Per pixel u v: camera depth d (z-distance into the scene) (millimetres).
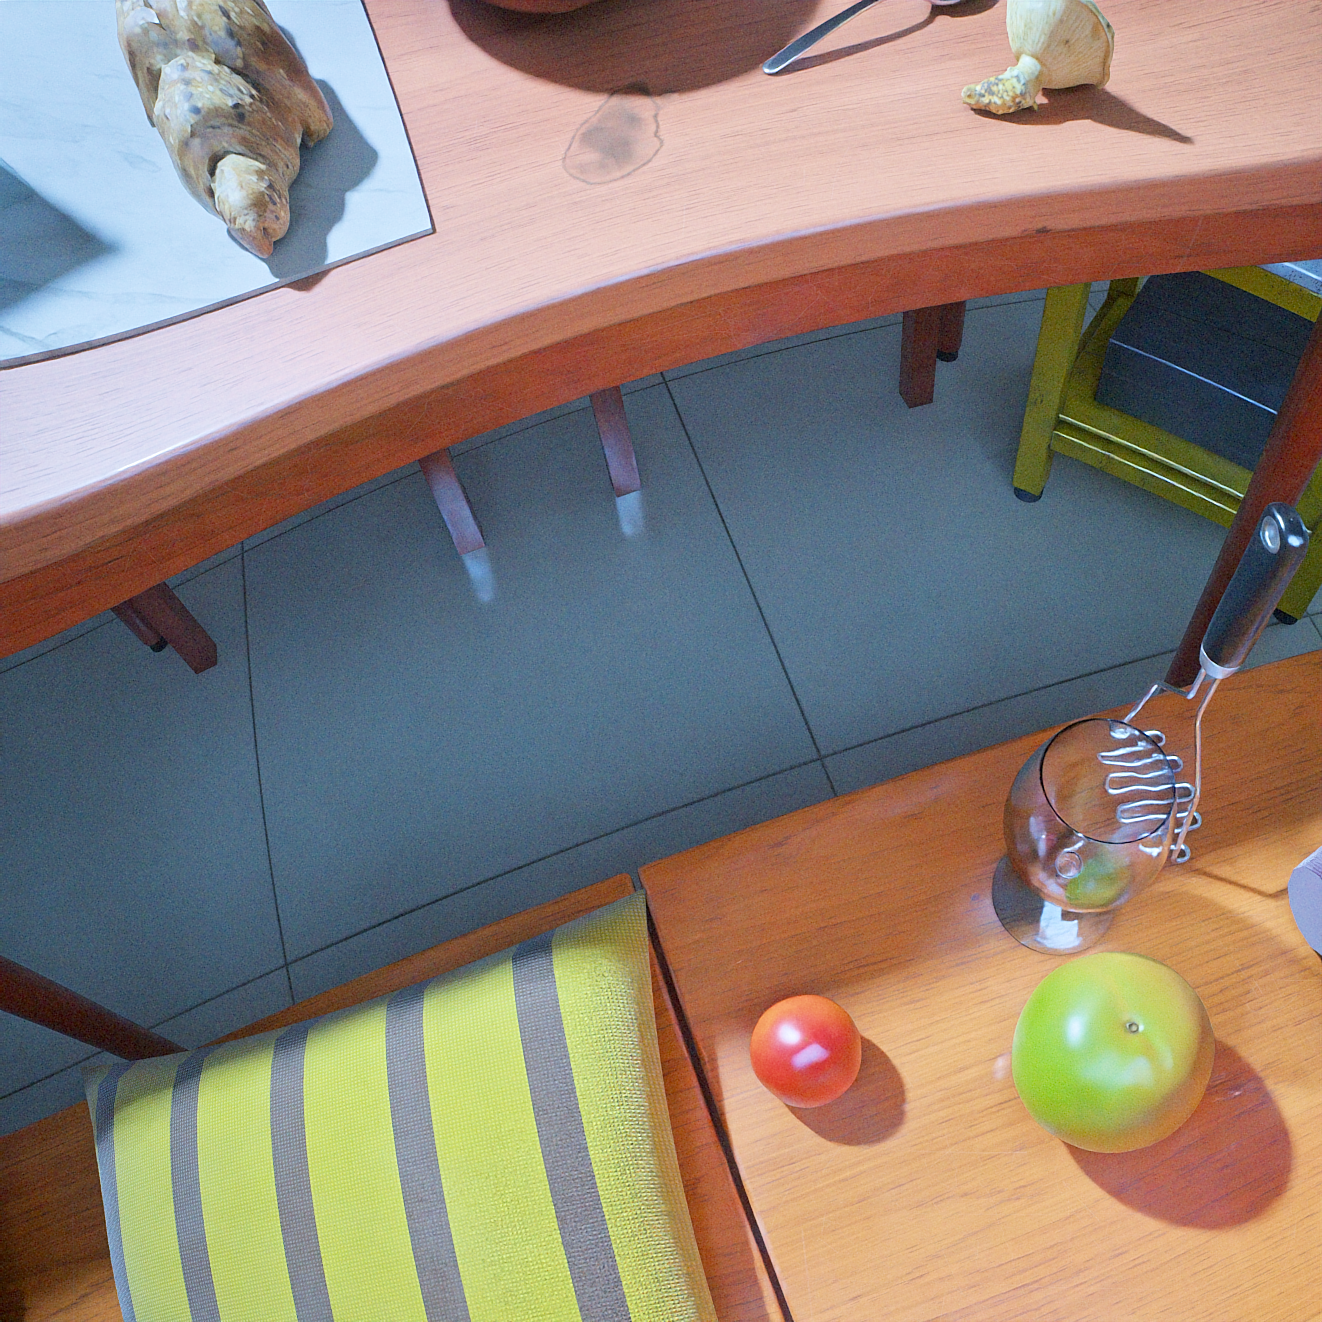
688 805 1116
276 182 354
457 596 1181
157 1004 1052
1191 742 664
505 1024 523
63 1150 584
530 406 460
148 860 1096
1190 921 634
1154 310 1007
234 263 367
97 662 1167
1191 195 402
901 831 645
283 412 351
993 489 1226
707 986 620
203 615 1182
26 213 371
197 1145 494
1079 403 1086
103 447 344
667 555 1195
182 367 354
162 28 337
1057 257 474
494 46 409
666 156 386
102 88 390
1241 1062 614
